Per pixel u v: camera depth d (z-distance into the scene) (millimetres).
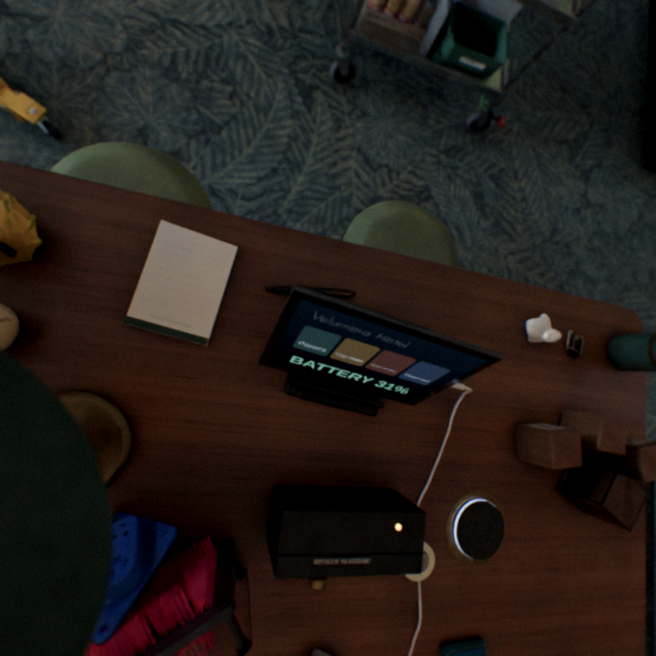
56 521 153
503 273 1736
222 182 1387
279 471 474
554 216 1864
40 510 149
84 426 398
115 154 672
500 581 555
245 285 483
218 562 405
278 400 482
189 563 376
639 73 2163
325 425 497
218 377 463
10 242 360
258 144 1442
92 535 164
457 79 1460
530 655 558
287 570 378
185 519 437
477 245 1707
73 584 156
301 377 482
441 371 407
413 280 558
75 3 1293
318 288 502
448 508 540
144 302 431
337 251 526
